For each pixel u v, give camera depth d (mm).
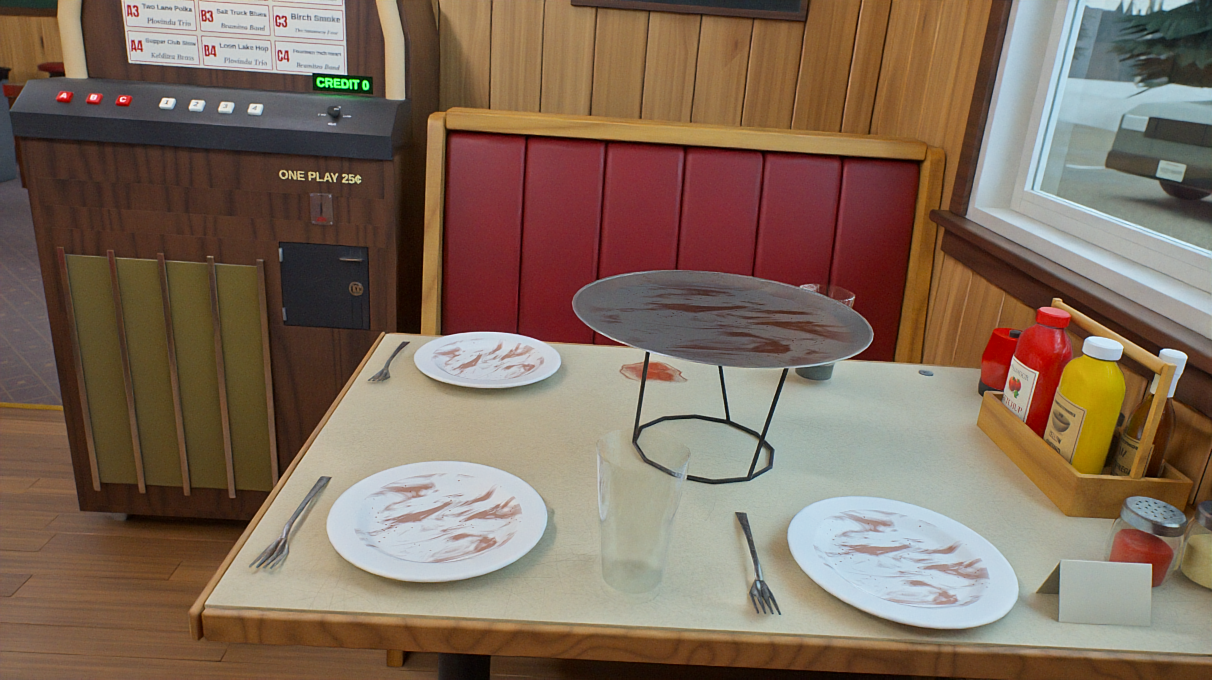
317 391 2000
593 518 930
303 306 1928
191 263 1885
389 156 1794
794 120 2380
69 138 1777
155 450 2043
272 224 1863
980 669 771
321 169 1822
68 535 2093
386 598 779
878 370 1418
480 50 2311
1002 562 865
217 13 1900
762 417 1210
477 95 2351
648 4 2257
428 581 778
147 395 1994
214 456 2050
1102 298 1218
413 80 1973
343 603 768
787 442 1139
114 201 1843
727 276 1206
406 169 1954
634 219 1917
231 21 1906
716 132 1870
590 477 1015
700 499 983
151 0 1890
